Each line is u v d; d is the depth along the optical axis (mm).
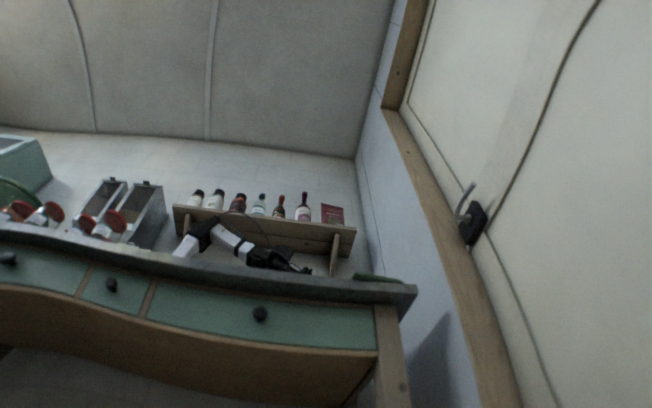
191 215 1350
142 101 1942
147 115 2019
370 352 630
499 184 754
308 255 1508
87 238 629
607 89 403
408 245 1088
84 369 805
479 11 849
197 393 886
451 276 767
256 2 1584
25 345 730
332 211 1551
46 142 1840
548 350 481
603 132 412
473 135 927
